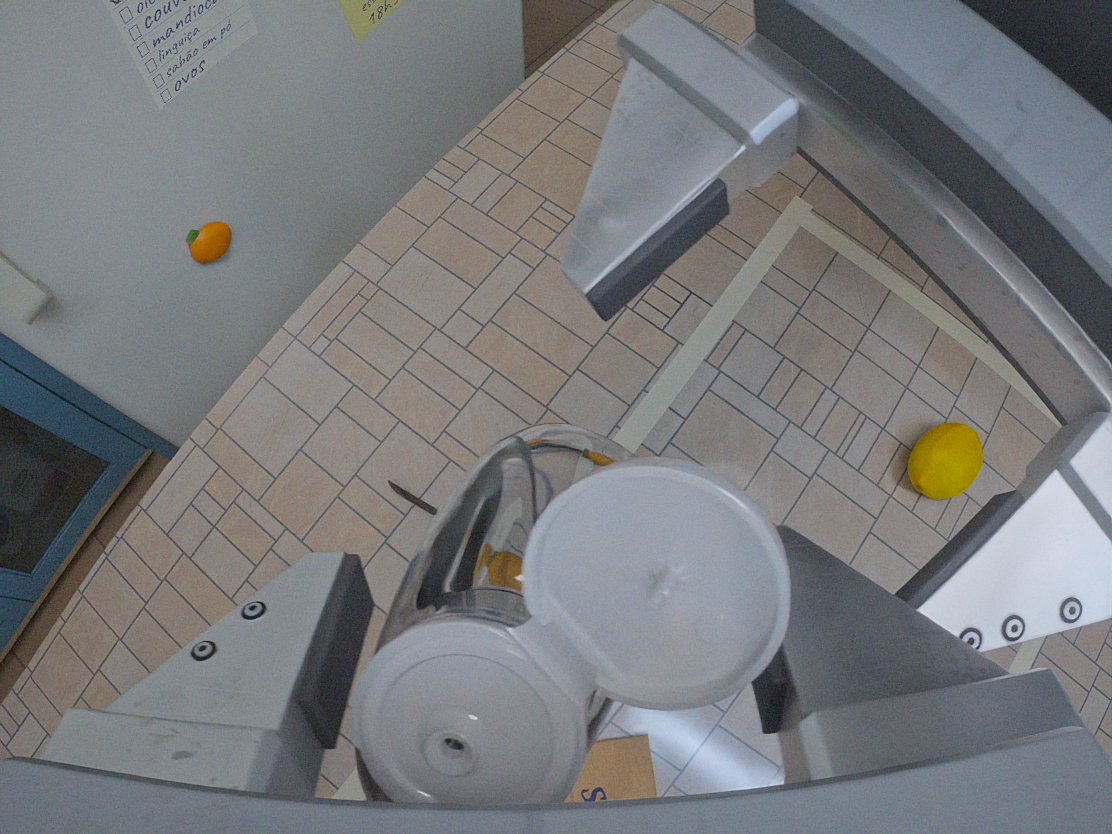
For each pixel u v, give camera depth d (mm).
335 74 568
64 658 492
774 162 110
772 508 529
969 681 68
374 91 628
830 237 593
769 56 101
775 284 579
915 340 567
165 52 405
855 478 535
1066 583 81
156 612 505
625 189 106
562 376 557
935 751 60
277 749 70
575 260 107
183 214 528
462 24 660
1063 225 73
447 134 783
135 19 366
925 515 526
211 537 522
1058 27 70
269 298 708
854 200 121
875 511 527
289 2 466
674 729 485
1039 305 86
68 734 69
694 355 562
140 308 551
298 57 517
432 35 636
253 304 691
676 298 575
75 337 500
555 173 609
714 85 102
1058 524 83
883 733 63
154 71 408
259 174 577
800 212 599
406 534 524
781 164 112
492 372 558
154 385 629
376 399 552
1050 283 84
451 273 582
